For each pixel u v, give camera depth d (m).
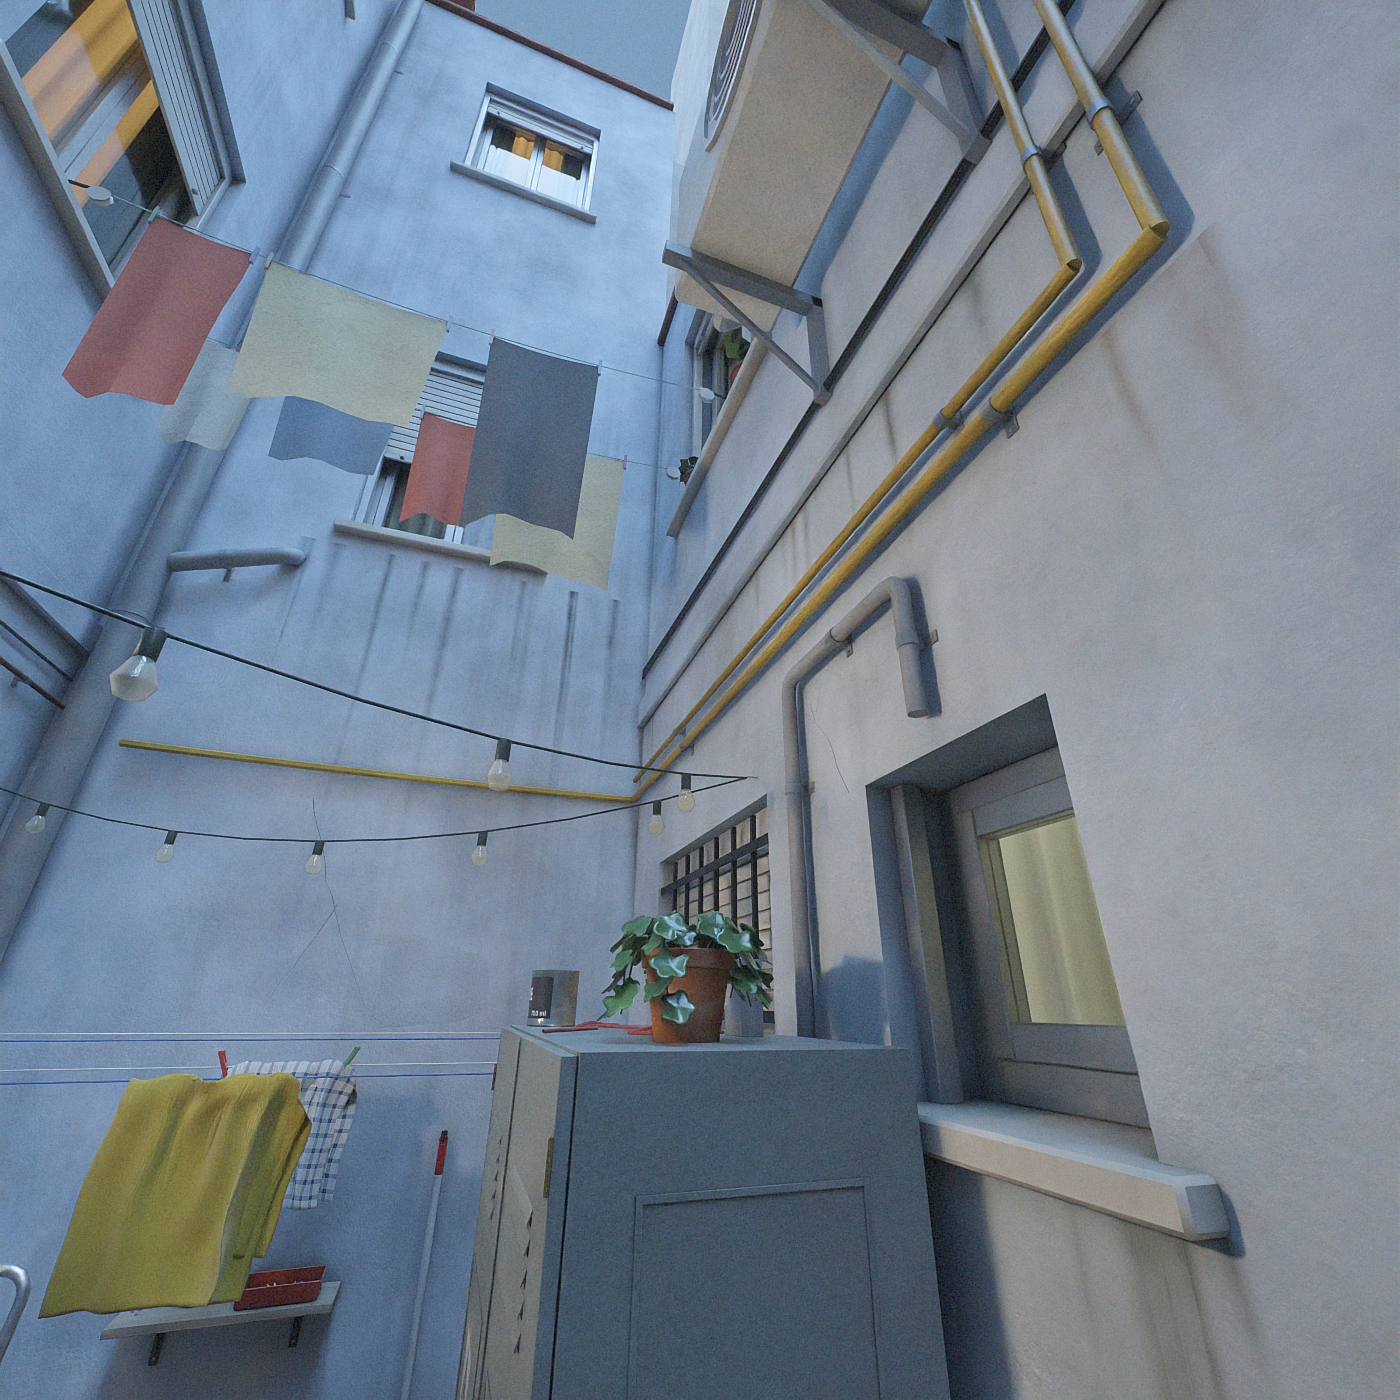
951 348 1.086
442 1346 1.854
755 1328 0.656
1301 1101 0.497
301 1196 1.648
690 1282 0.653
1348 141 0.568
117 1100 1.831
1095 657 0.730
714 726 1.945
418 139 3.946
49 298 1.842
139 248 1.821
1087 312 0.773
